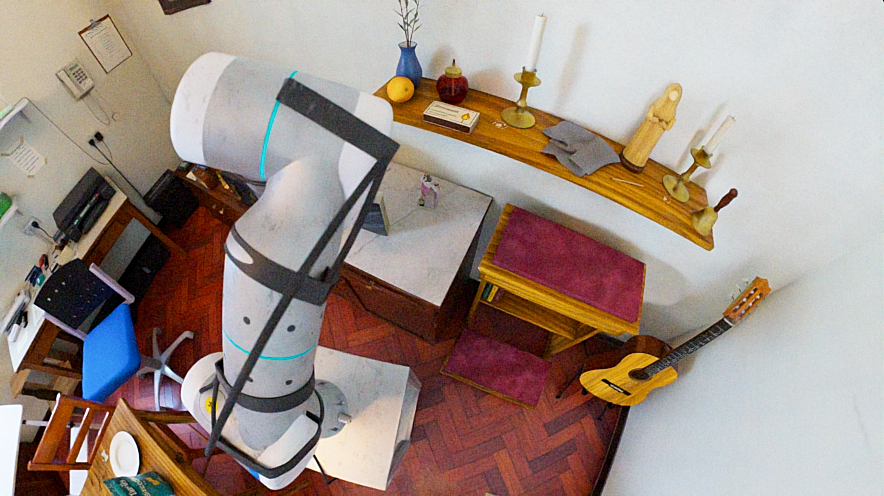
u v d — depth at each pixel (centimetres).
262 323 21.3
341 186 22.8
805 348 44.5
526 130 62.9
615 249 87.6
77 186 100.3
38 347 71.0
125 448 56.5
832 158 29.4
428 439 131.7
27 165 71.6
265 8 67.6
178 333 149.5
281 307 15.3
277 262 20.2
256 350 14.5
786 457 35.9
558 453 126.3
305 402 29.6
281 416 26.0
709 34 32.2
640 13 37.1
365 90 86.5
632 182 56.7
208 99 15.5
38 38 53.1
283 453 26.8
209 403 28.5
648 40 40.5
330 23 67.7
